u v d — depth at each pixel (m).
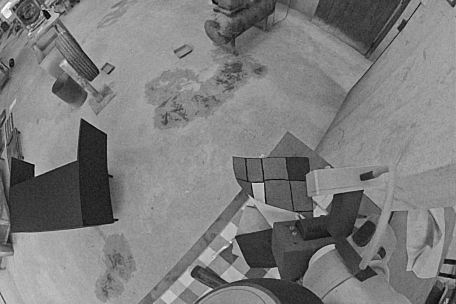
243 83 1.752
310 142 1.555
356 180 0.152
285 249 0.194
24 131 1.659
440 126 0.230
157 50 1.945
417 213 0.418
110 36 2.136
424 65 0.377
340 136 1.026
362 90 1.146
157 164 1.503
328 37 2.039
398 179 0.313
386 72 0.785
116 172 1.479
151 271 1.217
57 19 1.421
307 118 1.629
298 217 0.309
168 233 1.325
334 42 2.009
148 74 1.821
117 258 1.236
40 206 0.882
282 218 0.360
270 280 0.092
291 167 0.490
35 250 1.157
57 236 1.250
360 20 1.581
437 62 0.294
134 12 2.330
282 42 1.963
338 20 1.809
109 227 1.321
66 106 1.741
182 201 1.407
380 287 0.095
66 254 1.199
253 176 0.471
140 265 1.229
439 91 0.263
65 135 1.610
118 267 1.210
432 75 0.313
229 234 0.440
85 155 1.091
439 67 0.280
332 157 0.919
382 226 0.095
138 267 1.222
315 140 1.560
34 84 1.965
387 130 0.487
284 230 0.237
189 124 1.616
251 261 0.342
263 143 1.554
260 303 0.069
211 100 1.692
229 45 1.937
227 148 1.543
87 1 2.890
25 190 0.913
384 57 0.970
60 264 1.152
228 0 1.272
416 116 0.345
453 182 0.177
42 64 1.152
